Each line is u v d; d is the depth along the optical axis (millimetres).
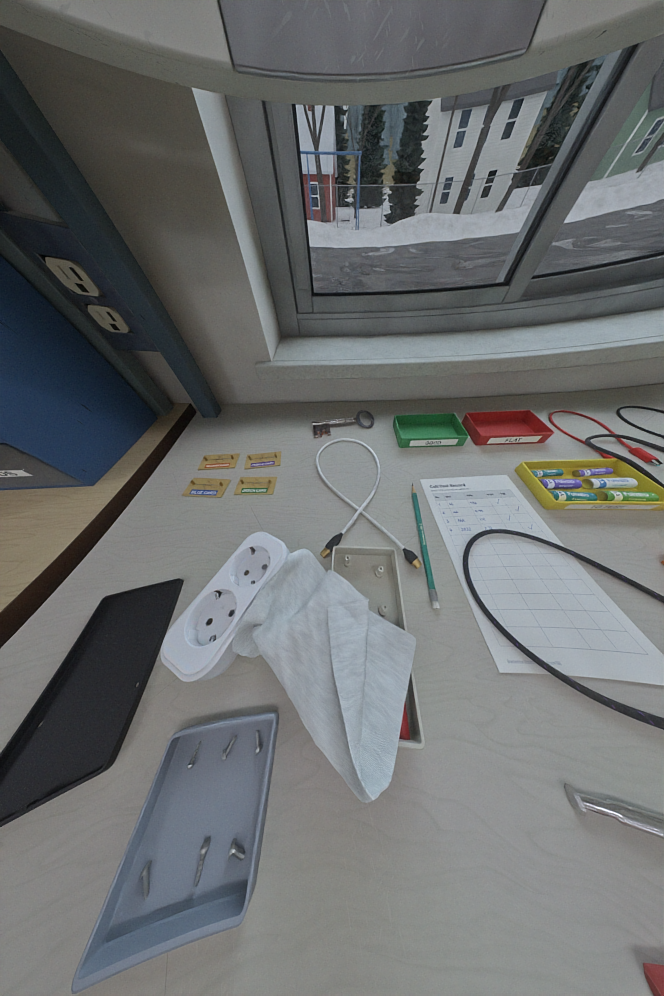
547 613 240
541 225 429
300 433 429
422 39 111
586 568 270
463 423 438
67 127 278
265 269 431
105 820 178
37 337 311
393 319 502
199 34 110
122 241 299
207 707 199
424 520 306
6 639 258
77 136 280
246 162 361
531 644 224
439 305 494
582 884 167
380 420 456
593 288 525
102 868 170
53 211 306
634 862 173
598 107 374
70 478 354
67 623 242
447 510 315
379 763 162
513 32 113
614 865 171
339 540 278
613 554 282
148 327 340
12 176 292
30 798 185
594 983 156
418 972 152
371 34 109
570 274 509
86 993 156
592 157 392
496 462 377
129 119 271
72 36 122
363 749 167
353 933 156
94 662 221
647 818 177
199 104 268
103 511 323
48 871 172
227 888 161
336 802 173
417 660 214
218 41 110
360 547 256
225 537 291
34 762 193
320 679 187
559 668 215
